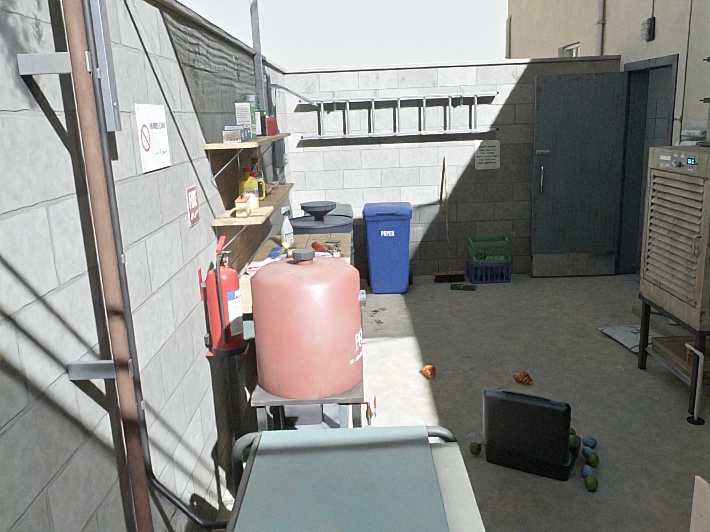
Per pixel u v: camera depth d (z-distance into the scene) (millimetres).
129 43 1952
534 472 3032
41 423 1336
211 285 2629
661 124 6342
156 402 2072
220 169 3174
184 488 2346
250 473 1591
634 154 6218
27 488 1272
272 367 2177
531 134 6368
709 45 4633
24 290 1290
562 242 6406
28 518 1271
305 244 4279
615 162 6193
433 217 6575
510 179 6478
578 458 3161
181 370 2367
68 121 1517
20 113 1301
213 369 2865
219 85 3228
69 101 1526
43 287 1367
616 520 2679
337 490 1501
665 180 3715
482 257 6373
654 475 2990
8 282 1233
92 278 1617
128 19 1951
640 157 6225
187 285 2493
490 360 4435
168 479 2164
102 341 1664
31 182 1334
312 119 6335
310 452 1676
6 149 1244
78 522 1487
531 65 6206
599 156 6185
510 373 4204
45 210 1389
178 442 2294
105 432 1660
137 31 2029
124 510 1768
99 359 1641
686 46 4931
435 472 1560
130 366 1461
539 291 6038
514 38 10213
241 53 3899
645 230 3982
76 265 1529
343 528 1363
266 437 1764
